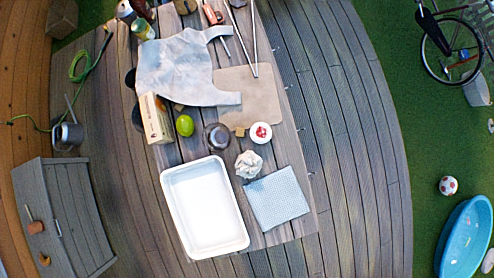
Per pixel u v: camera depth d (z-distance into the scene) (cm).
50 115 145.7
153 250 141.0
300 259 140.4
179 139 60.5
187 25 62.4
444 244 128.7
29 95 119.6
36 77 128.6
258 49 61.9
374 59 148.2
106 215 141.4
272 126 60.8
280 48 148.0
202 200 59.4
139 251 140.2
